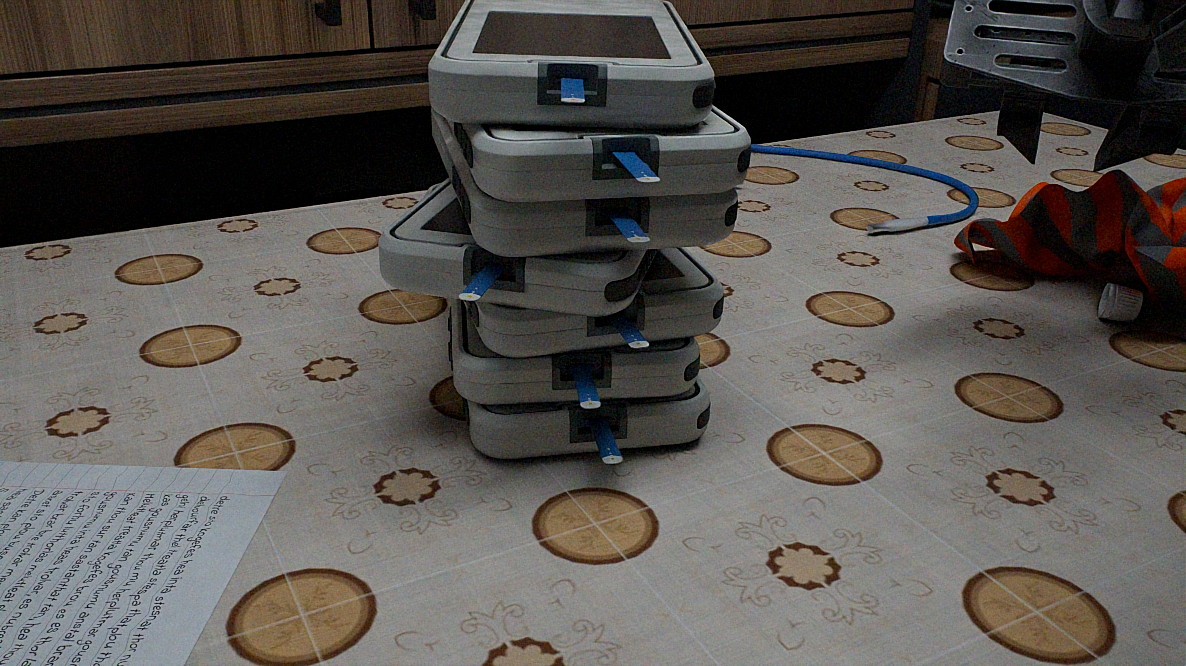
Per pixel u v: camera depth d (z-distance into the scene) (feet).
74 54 2.547
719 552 1.371
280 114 2.841
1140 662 1.205
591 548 1.373
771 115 4.640
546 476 1.524
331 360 1.842
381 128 3.608
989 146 3.219
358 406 1.697
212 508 1.434
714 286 1.533
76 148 3.800
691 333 1.537
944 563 1.360
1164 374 1.859
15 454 1.550
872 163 2.988
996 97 4.088
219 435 1.609
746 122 4.814
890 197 2.744
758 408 1.718
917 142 3.246
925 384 1.806
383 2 2.854
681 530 1.412
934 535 1.415
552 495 1.481
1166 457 1.608
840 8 3.620
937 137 3.305
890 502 1.483
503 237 1.350
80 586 1.281
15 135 2.556
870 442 1.629
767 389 1.778
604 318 1.499
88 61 2.567
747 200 2.698
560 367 1.512
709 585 1.310
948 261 2.335
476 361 1.489
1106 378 1.840
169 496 1.457
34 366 1.800
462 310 1.654
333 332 1.944
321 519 1.419
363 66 2.898
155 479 1.495
